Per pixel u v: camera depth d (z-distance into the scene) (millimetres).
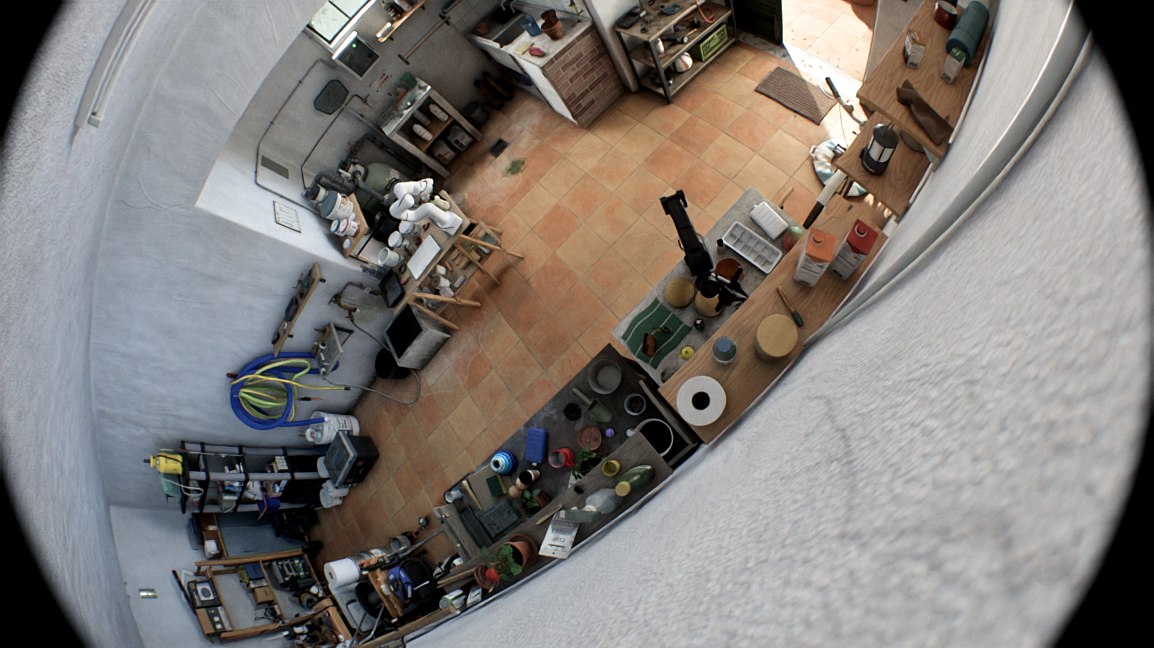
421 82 2960
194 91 980
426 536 2829
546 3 2466
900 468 86
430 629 1253
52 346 342
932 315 158
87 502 586
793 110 2347
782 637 63
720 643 83
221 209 1555
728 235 1503
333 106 2715
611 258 2720
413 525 2912
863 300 453
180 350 1724
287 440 3160
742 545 157
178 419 1952
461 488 1813
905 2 1010
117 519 1417
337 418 3262
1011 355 57
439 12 2670
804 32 2418
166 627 1099
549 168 3160
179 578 1643
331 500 3225
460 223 2385
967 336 97
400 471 3101
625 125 2947
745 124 2505
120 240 1020
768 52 2539
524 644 230
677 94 2812
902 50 631
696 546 213
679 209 1188
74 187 334
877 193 928
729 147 2524
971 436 58
